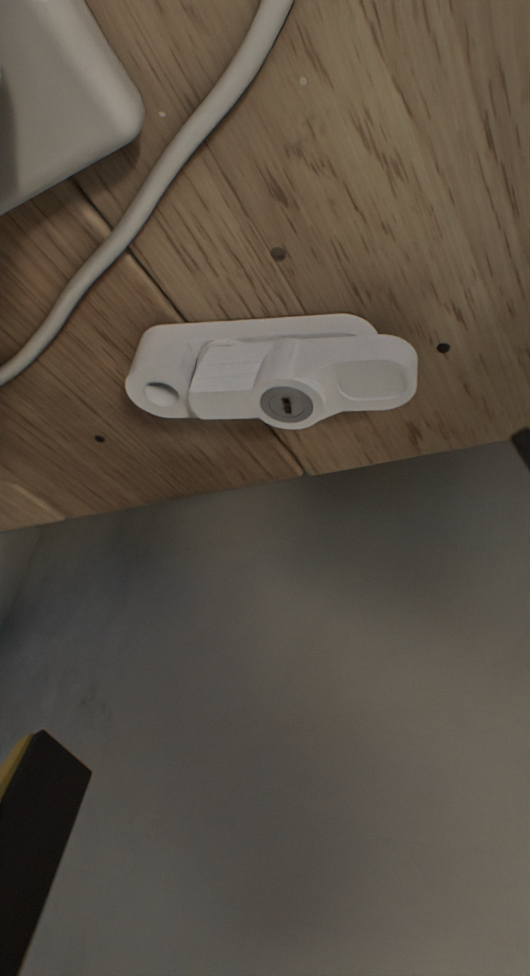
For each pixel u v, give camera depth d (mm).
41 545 514
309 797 294
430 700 290
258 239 167
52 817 67
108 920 311
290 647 343
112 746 367
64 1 119
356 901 261
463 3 119
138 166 154
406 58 126
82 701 398
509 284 168
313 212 158
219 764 326
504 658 284
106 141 136
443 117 135
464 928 239
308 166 148
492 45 123
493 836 249
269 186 154
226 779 320
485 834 251
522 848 243
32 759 69
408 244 162
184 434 251
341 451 245
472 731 274
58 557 494
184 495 294
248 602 374
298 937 265
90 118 132
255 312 189
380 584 336
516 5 119
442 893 248
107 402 240
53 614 459
